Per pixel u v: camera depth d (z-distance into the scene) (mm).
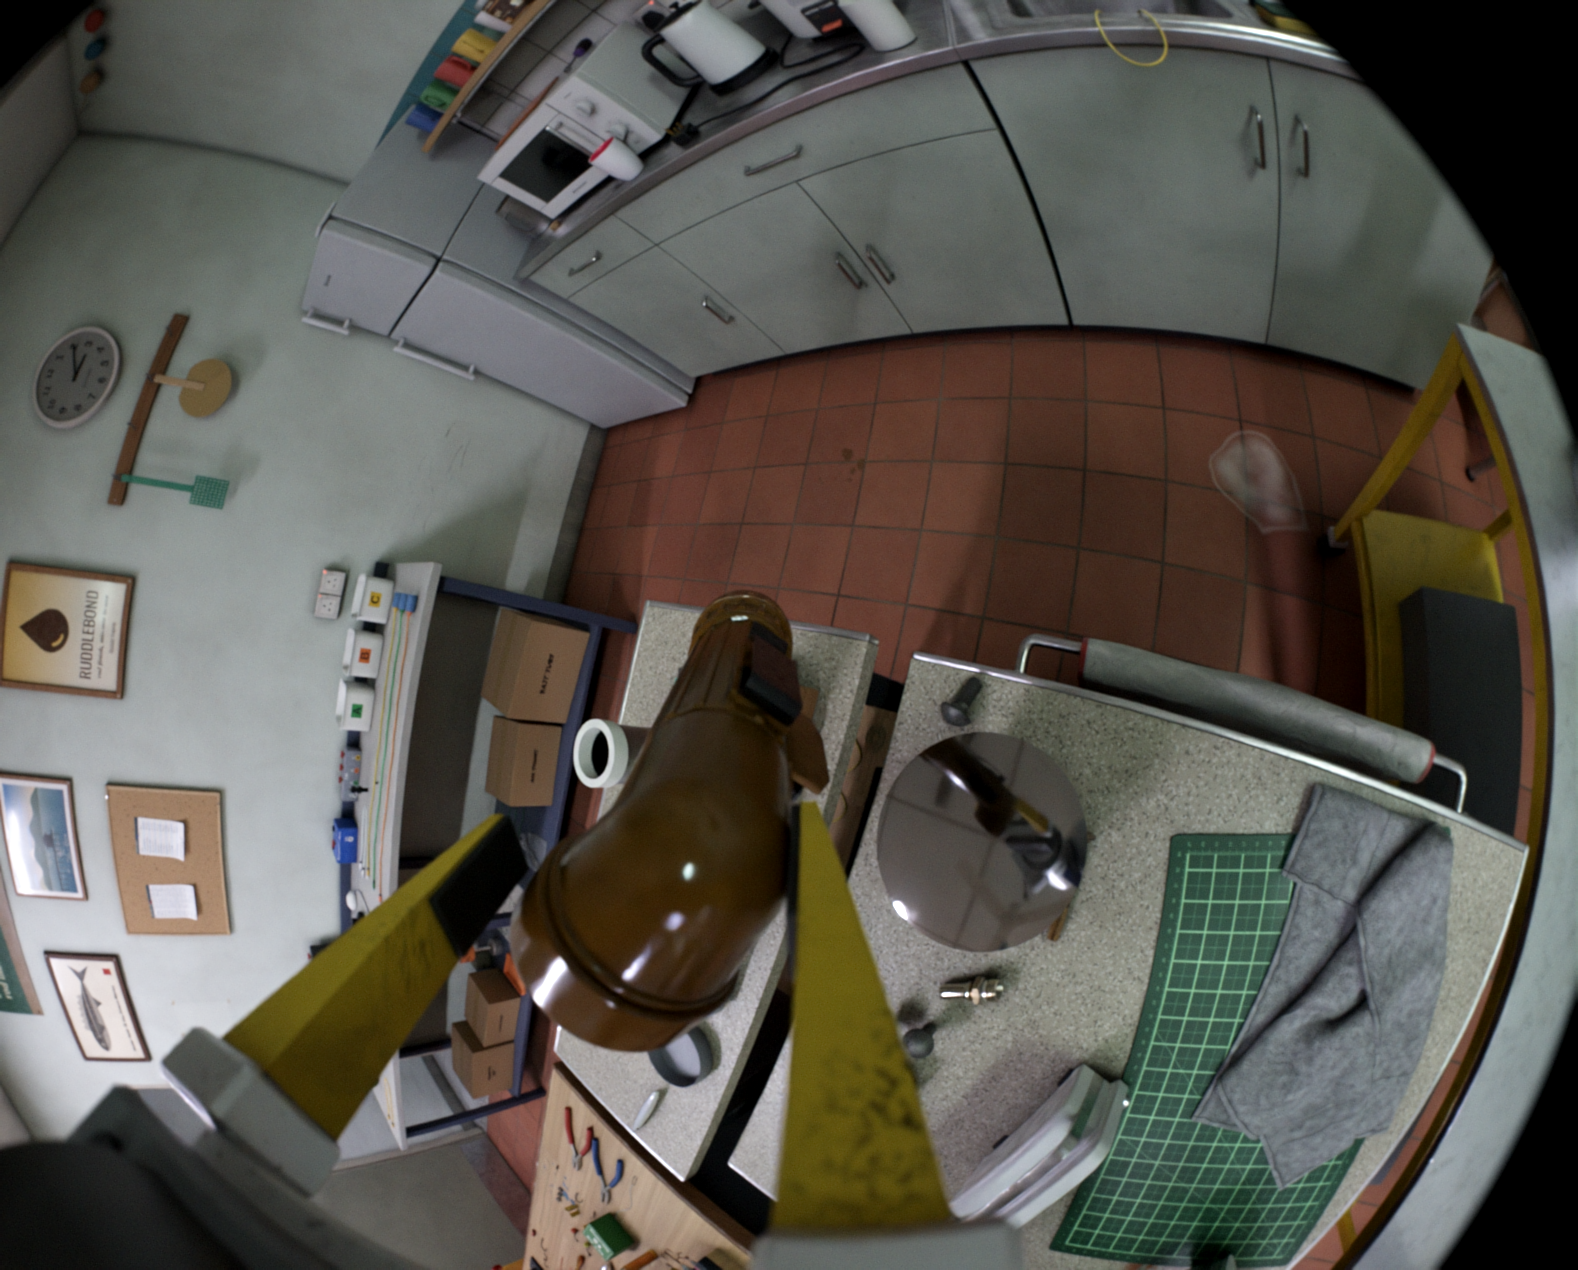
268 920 1601
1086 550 900
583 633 1808
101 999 1013
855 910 68
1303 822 204
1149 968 287
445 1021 2311
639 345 1544
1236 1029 215
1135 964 297
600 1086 648
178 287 777
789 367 1493
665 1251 528
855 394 1321
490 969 2140
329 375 1316
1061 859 223
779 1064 523
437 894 89
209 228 739
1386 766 165
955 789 268
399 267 975
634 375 1582
